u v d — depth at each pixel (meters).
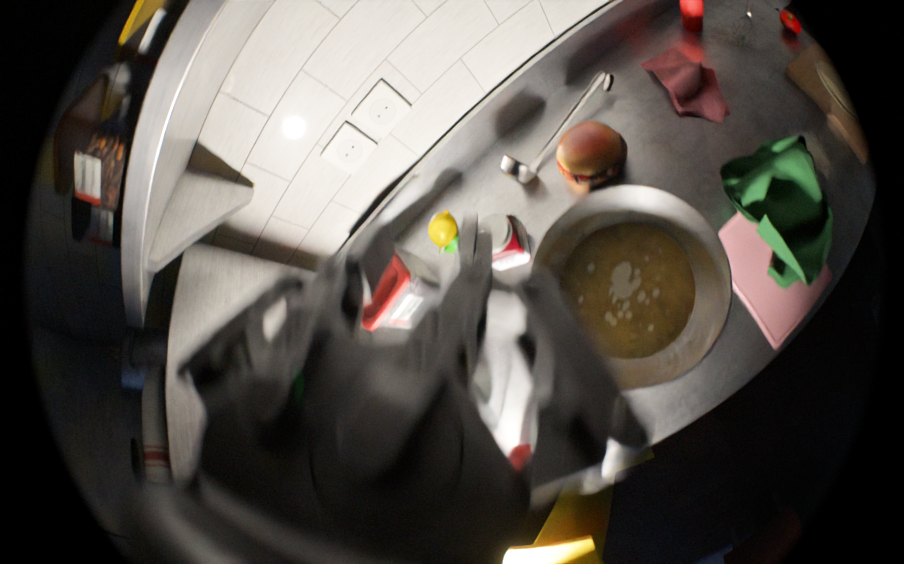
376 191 0.582
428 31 0.344
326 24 0.276
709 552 0.495
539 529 1.016
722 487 0.611
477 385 0.471
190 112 0.171
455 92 0.460
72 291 0.259
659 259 0.303
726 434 0.686
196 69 0.115
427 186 0.596
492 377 0.458
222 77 0.239
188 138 0.225
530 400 0.410
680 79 0.319
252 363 0.078
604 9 0.354
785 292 0.211
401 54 0.363
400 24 0.319
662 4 0.336
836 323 0.417
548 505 1.037
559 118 0.485
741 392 0.695
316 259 0.667
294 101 0.351
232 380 0.063
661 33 0.364
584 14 0.376
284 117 0.363
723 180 0.281
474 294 0.075
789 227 0.191
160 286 0.458
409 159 0.550
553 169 0.473
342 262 0.095
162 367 0.300
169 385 0.253
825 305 0.480
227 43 0.153
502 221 0.400
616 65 0.425
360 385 0.056
